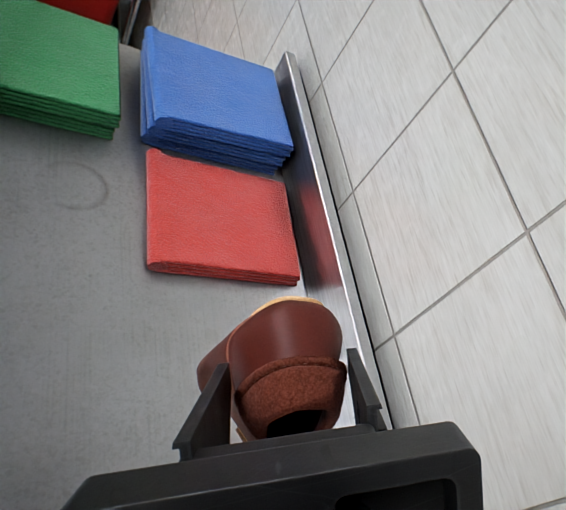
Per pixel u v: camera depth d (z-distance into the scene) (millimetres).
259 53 924
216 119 623
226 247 582
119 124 607
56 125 553
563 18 417
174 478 123
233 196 627
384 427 165
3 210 478
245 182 651
